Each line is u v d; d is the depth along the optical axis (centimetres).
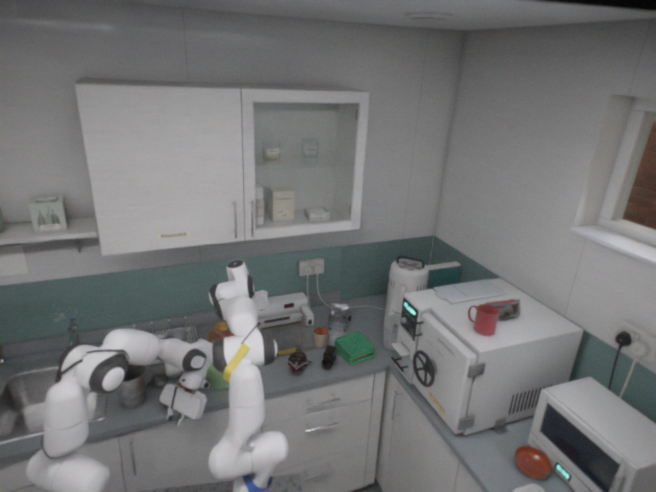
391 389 225.5
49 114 186.8
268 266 248.7
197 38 196.2
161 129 174.0
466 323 183.0
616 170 185.4
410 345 202.0
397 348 205.6
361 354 220.5
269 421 207.9
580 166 185.5
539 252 208.9
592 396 167.8
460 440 179.6
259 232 204.6
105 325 227.0
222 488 173.8
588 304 188.3
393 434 228.4
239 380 139.5
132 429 180.3
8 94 179.7
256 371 142.6
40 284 208.9
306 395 210.6
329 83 224.6
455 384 173.6
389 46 229.2
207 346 178.4
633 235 181.6
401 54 233.1
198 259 232.7
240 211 197.6
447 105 254.2
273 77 213.6
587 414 159.0
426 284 237.3
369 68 229.5
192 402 173.6
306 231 213.4
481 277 246.8
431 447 195.7
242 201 196.3
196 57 198.7
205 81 203.4
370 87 233.3
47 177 194.6
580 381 175.3
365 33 222.3
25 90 181.2
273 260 248.5
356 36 221.2
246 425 140.7
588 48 178.1
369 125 240.9
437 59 241.7
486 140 233.9
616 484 141.3
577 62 182.9
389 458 235.4
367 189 254.8
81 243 209.2
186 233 192.3
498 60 221.6
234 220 193.8
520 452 174.1
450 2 129.7
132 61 190.6
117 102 165.5
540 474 163.1
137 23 186.5
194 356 170.0
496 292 207.4
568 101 188.0
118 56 188.2
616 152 184.4
